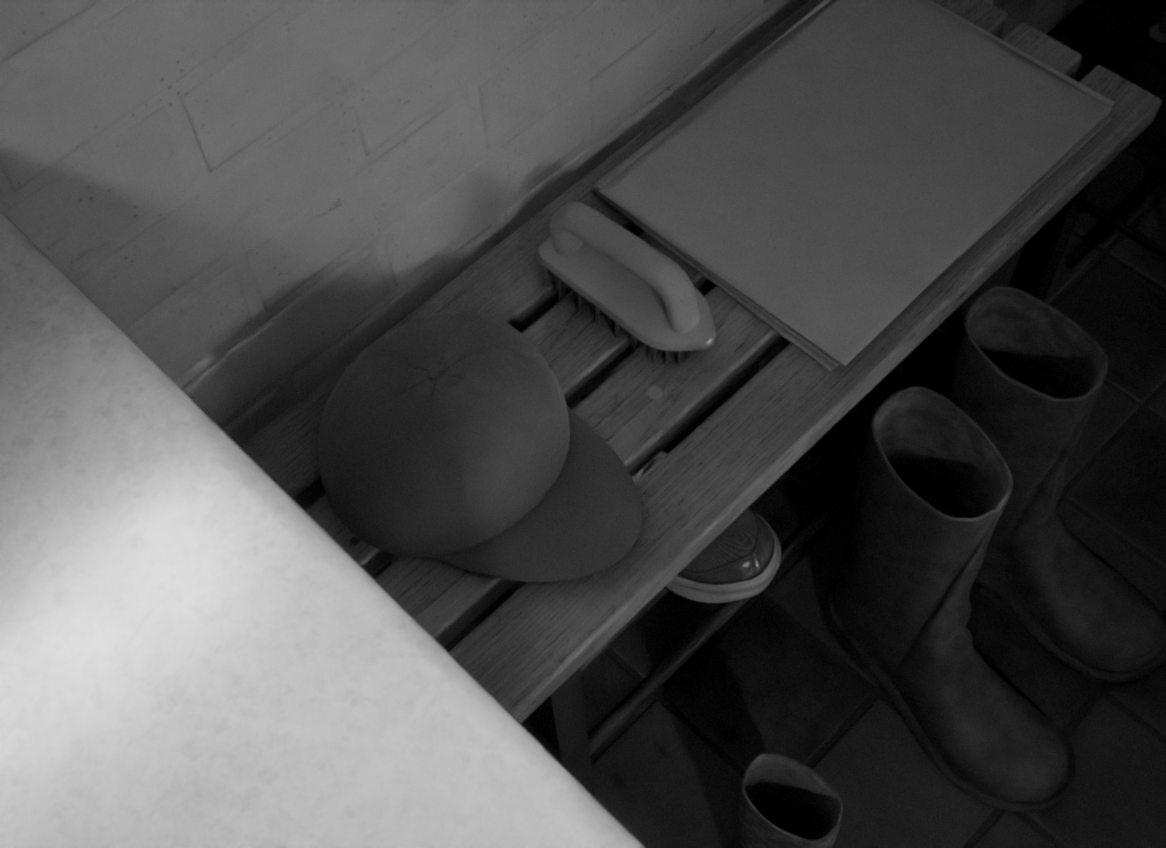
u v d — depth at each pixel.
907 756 1.343
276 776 0.486
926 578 1.173
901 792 1.324
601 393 1.044
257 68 0.846
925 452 1.191
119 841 0.477
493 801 0.478
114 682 0.508
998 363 1.259
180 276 0.909
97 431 0.568
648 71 1.177
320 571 0.528
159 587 0.528
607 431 1.026
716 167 1.142
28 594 0.529
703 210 1.118
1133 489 1.484
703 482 0.999
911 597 1.215
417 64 0.953
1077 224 1.680
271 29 0.839
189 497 0.549
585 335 1.074
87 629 0.520
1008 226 1.109
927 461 1.199
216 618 0.520
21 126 0.747
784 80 1.191
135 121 0.806
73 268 0.840
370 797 0.481
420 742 0.490
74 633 0.520
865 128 1.156
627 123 1.202
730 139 1.158
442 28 0.949
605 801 1.334
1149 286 1.625
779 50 1.210
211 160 0.865
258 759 0.490
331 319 1.060
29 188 0.779
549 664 0.931
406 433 0.913
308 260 0.997
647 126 1.230
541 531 0.960
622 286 1.052
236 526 0.541
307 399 1.055
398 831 0.474
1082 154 1.145
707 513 0.985
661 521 0.984
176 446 0.562
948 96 1.171
